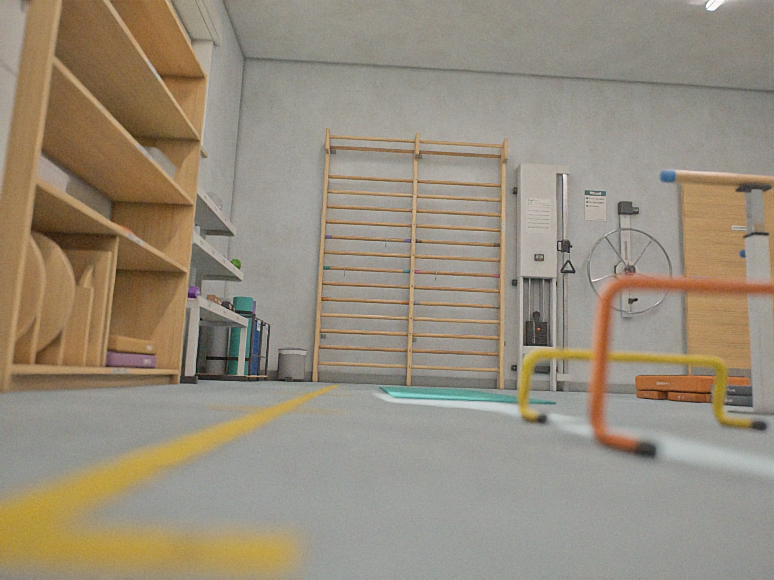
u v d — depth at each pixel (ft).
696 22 16.089
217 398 5.355
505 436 2.809
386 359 17.685
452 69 19.132
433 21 16.578
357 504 1.210
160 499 1.179
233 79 17.602
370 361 17.653
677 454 2.317
